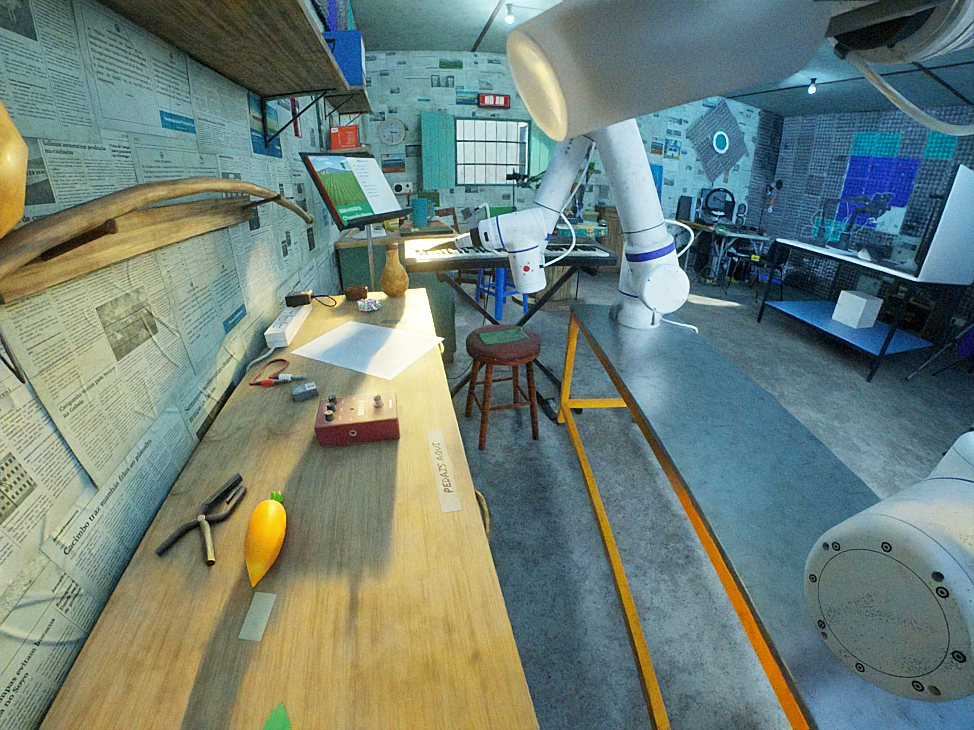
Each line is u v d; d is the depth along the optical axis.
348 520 0.388
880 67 1.911
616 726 0.637
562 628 0.881
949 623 0.138
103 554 0.282
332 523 0.383
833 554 0.234
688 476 0.604
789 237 4.436
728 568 0.442
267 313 0.893
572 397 1.952
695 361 1.012
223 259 0.650
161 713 0.185
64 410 0.264
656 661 0.766
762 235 3.937
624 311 1.248
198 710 0.194
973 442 0.231
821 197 3.776
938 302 2.415
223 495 0.400
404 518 0.395
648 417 0.772
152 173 0.408
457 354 2.422
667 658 0.768
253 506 0.394
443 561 0.345
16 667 0.162
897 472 1.231
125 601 0.259
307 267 1.308
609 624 0.879
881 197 2.013
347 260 1.894
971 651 0.123
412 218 2.207
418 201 2.134
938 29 0.119
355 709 0.215
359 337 0.848
